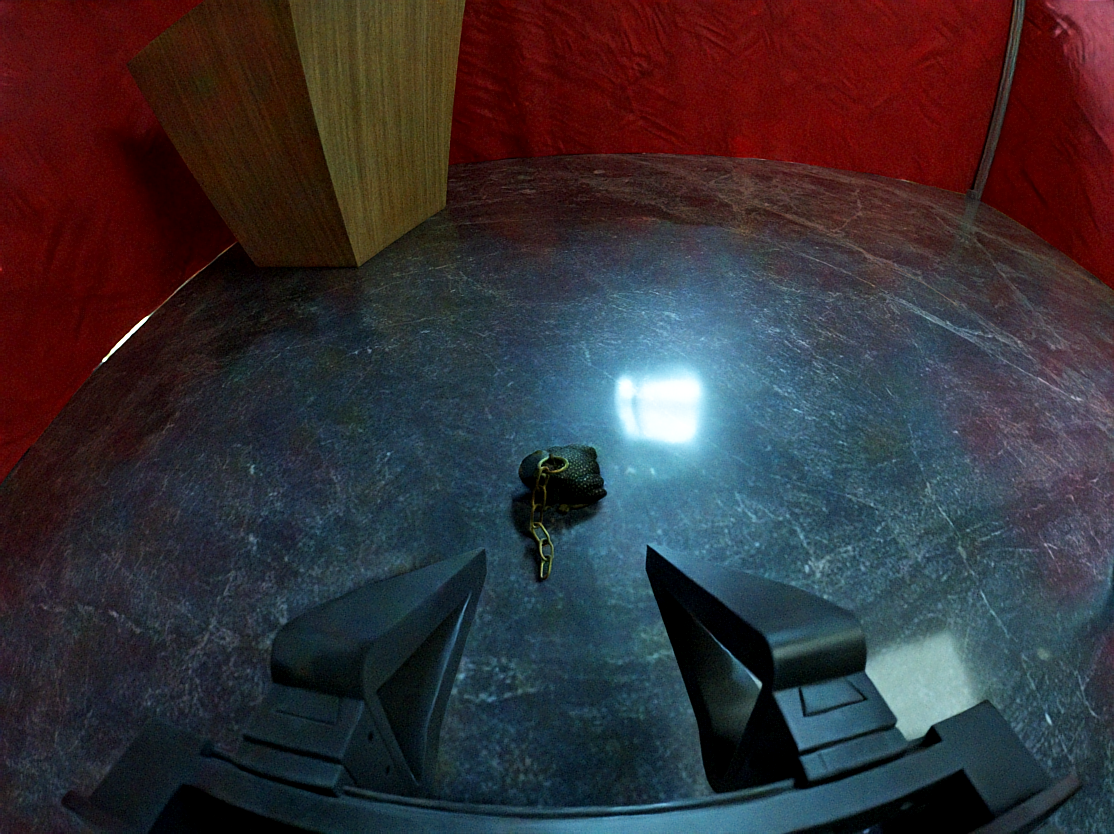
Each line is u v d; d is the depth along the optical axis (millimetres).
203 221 511
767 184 599
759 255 395
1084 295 368
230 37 230
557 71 657
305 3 219
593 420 242
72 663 127
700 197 536
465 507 205
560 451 204
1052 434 200
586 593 170
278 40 233
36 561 168
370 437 242
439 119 458
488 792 115
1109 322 315
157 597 163
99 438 257
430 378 278
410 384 275
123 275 380
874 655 134
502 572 179
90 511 202
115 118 311
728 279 357
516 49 625
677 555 119
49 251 267
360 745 55
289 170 341
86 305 330
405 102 388
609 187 576
